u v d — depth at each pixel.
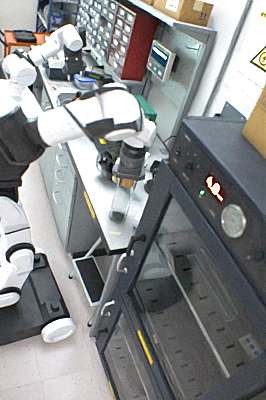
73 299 2.016
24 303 1.735
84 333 1.862
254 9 1.202
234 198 0.640
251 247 0.606
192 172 0.766
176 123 1.745
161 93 1.951
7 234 1.327
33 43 2.946
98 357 1.771
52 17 3.319
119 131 0.754
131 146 1.053
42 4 3.667
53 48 1.336
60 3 3.997
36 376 1.607
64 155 1.910
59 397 1.555
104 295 1.524
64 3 3.938
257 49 1.220
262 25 1.177
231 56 1.364
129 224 1.356
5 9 3.799
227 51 1.354
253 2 1.200
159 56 1.673
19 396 1.509
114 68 2.090
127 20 1.859
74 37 1.310
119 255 1.318
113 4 2.041
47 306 1.712
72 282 2.109
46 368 1.653
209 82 1.526
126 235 1.305
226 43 1.381
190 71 1.608
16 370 1.603
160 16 1.395
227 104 1.425
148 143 0.990
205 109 1.550
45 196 2.655
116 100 0.756
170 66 1.622
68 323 1.692
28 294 1.782
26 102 0.946
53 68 2.231
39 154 0.855
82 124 0.752
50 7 3.150
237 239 0.641
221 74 1.427
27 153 0.838
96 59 2.575
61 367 1.677
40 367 1.648
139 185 1.572
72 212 1.952
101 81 1.792
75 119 0.744
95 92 0.747
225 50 1.394
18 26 4.015
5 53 3.197
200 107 1.615
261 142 0.751
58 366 1.677
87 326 1.900
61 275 2.129
